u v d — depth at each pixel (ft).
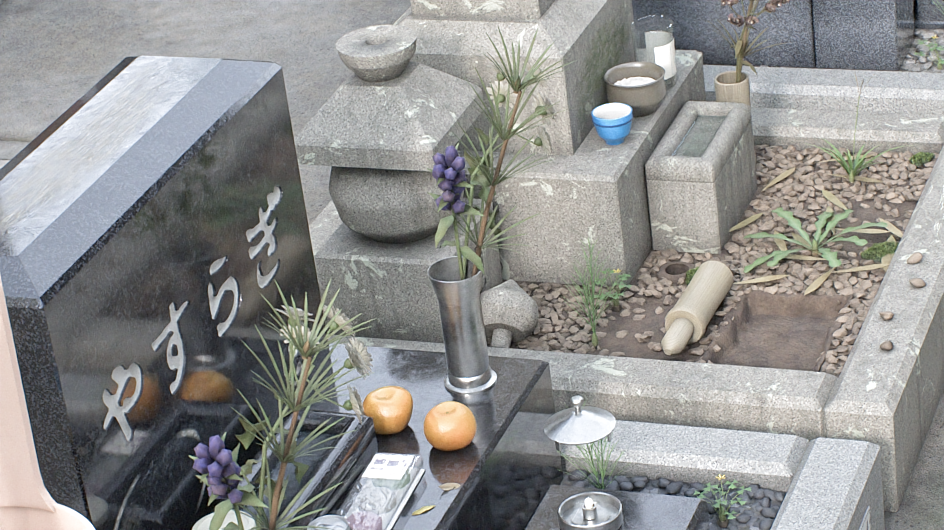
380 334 12.071
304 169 14.963
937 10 14.640
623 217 12.255
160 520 9.376
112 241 8.912
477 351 10.430
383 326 12.043
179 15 17.369
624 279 12.115
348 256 11.930
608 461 10.886
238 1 17.474
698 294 11.827
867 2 14.078
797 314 12.098
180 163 9.367
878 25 14.122
